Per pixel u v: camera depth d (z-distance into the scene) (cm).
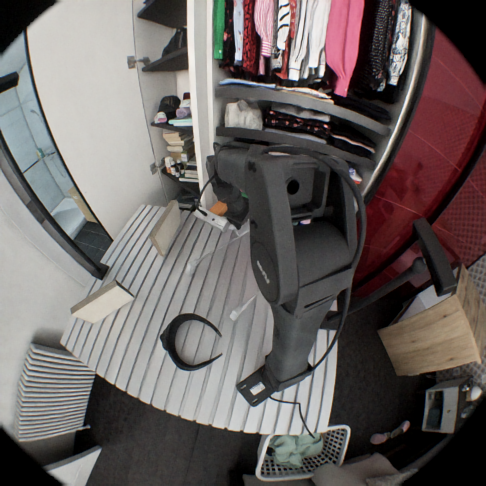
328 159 9.5
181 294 46.3
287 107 54.0
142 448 48.1
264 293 14.7
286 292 11.2
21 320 33.7
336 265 12.0
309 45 26.2
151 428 61.6
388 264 82.8
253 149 13.8
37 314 44.5
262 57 37.4
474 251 41.7
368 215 66.3
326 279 11.7
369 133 52.6
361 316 117.0
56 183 184.4
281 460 41.9
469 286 39.0
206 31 26.4
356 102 39.0
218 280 50.9
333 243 12.1
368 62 25.0
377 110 36.1
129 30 27.2
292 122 52.4
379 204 59.6
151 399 27.3
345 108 41.1
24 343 31.8
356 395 73.7
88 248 156.3
